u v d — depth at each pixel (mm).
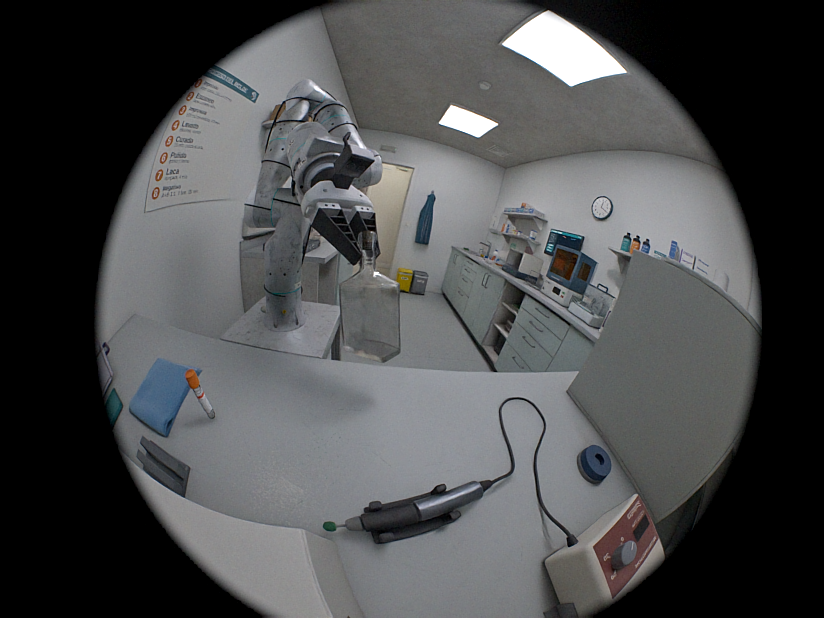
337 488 161
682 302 155
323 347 545
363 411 267
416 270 3511
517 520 155
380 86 1087
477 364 2074
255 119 400
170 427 87
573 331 1097
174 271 330
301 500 132
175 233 281
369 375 335
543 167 1992
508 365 1708
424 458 225
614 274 1232
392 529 131
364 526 114
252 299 934
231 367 236
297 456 175
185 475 60
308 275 961
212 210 463
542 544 118
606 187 1165
